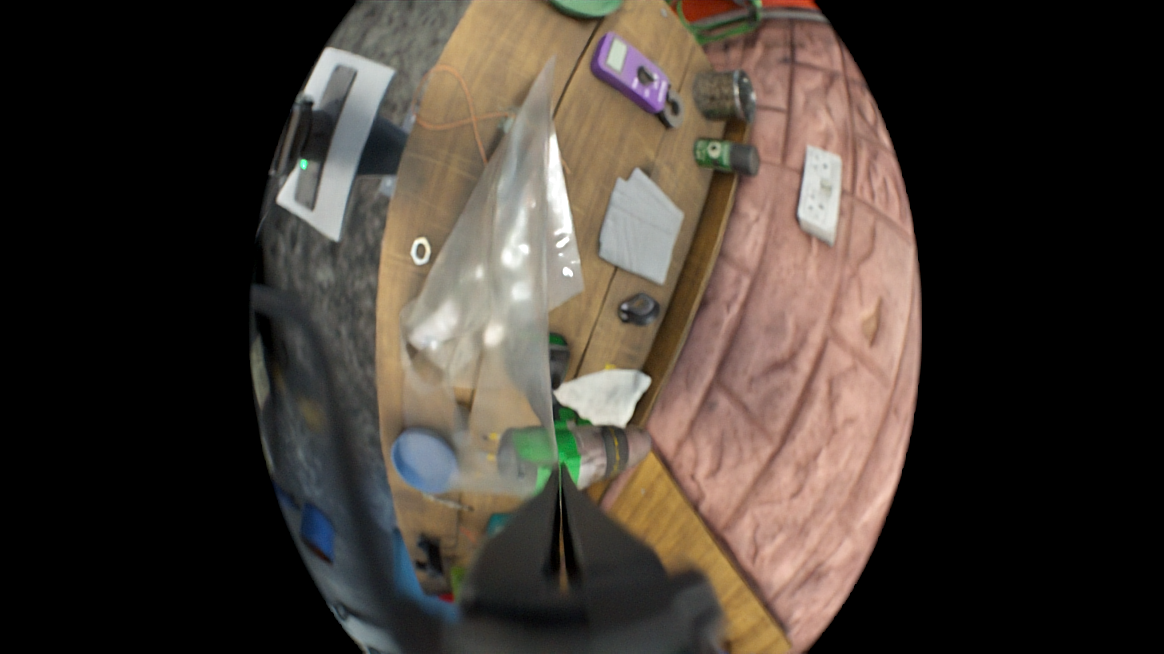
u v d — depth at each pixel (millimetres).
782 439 281
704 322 472
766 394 326
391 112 606
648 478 464
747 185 408
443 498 440
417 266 276
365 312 860
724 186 427
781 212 332
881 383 114
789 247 315
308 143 80
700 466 411
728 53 429
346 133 150
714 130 416
